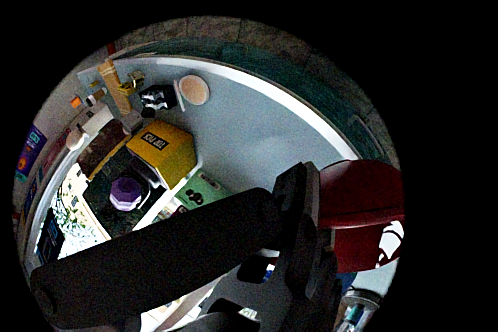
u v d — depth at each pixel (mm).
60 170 802
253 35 233
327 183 61
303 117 141
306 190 51
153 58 163
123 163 596
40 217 761
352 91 181
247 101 182
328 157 159
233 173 409
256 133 233
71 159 907
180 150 376
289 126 172
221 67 143
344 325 540
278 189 58
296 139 182
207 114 267
